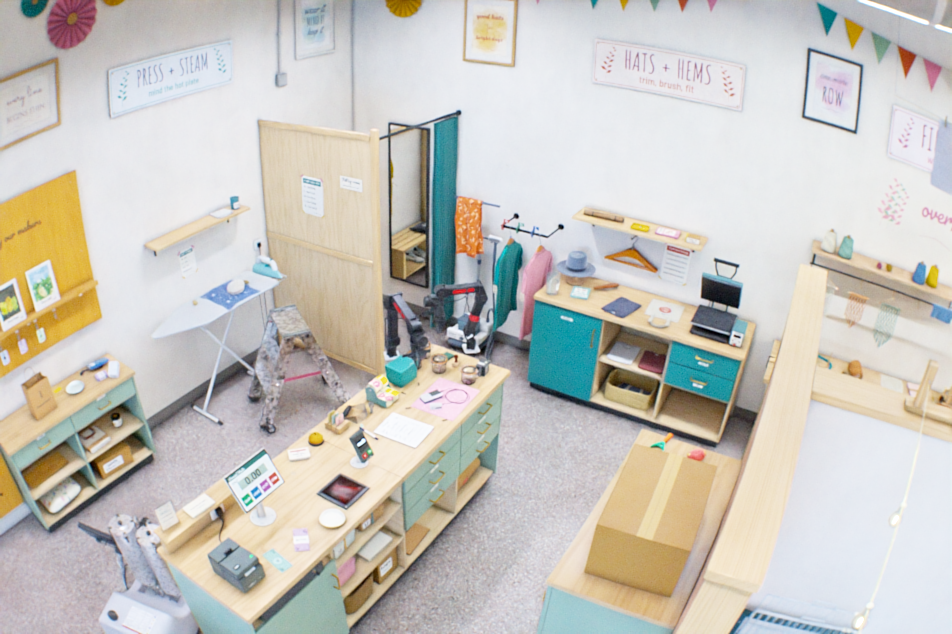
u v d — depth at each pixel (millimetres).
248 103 4724
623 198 4842
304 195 4921
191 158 4416
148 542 2851
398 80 5429
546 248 5372
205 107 4374
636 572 1872
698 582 1692
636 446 2169
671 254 4816
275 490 2803
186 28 3958
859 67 3438
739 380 4728
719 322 4470
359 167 4533
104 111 3618
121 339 4281
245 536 2740
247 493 2685
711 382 4468
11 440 3227
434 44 5108
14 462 3187
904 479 1541
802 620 1804
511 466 4566
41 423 3426
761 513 1238
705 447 4721
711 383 4471
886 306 3694
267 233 5308
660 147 4522
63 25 3034
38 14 2817
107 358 4045
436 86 5268
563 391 5191
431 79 5263
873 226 3846
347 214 4770
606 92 4559
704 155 4369
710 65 4047
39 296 3467
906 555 1601
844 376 1680
